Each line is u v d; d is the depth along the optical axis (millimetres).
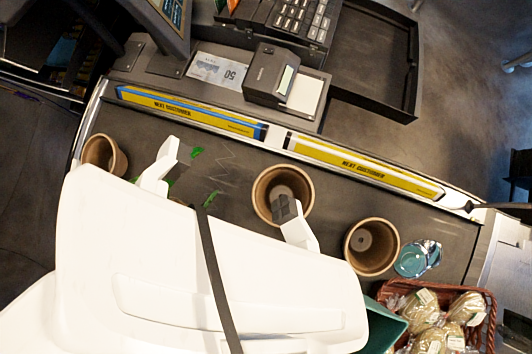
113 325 61
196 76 618
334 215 577
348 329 147
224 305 93
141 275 83
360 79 784
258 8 513
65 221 69
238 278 115
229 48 630
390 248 488
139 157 600
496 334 517
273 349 90
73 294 56
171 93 599
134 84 607
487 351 433
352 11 820
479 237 558
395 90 779
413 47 762
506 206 382
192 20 563
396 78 785
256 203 494
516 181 1115
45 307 56
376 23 813
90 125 604
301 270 148
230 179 590
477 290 451
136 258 86
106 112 617
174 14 390
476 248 554
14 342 51
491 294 447
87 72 662
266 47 528
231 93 615
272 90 522
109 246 80
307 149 560
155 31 349
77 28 500
